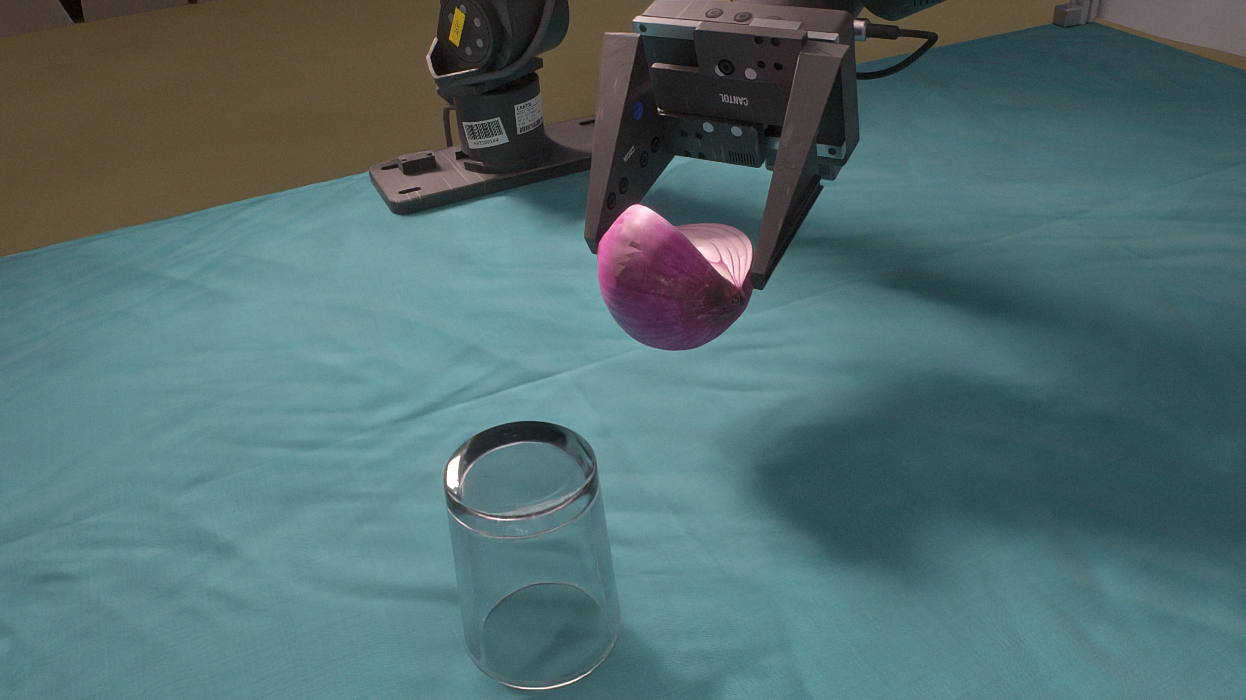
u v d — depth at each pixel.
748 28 0.443
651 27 0.475
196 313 0.594
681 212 0.671
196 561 0.422
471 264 0.626
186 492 0.459
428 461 0.469
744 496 0.439
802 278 0.591
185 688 0.367
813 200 0.475
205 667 0.374
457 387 0.518
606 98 0.473
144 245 0.674
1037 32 0.959
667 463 0.460
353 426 0.495
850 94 0.467
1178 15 0.911
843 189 0.688
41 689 0.368
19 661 0.380
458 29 0.655
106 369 0.549
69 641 0.388
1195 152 0.713
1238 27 0.874
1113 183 0.677
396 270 0.625
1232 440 0.451
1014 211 0.649
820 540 0.414
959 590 0.388
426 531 0.430
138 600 0.404
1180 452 0.446
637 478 0.452
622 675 0.363
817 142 0.478
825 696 0.351
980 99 0.817
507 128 0.701
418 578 0.408
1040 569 0.394
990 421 0.472
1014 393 0.489
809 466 0.453
